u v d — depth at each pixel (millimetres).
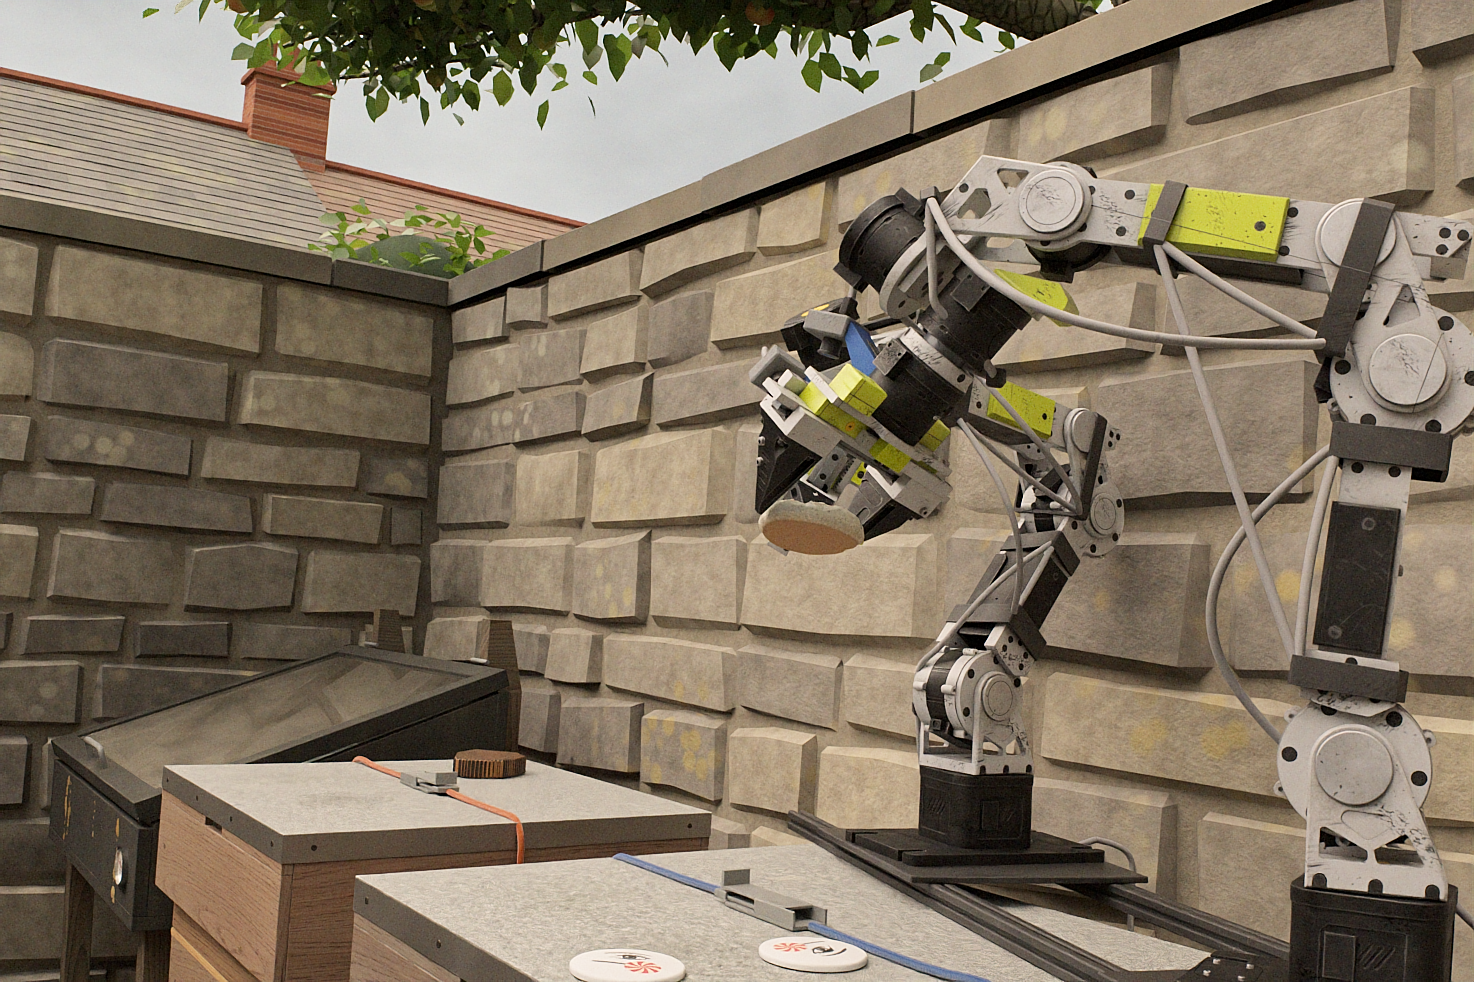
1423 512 1164
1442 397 757
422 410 2924
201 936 1558
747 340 2020
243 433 2723
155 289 2623
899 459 924
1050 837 1305
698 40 2780
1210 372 1331
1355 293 771
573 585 2373
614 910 1050
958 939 1022
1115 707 1394
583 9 2700
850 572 1758
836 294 1838
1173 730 1334
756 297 1986
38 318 2513
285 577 2744
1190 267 814
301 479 2766
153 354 2619
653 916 1038
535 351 2595
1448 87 1177
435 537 2949
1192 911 1076
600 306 2419
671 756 2055
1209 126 1389
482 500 2732
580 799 1610
